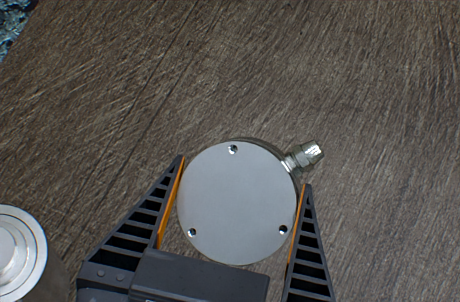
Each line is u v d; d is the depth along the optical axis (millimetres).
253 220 623
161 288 463
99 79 907
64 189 865
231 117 897
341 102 906
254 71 915
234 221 625
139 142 884
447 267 849
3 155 875
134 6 938
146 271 471
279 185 620
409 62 924
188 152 882
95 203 861
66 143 881
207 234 627
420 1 950
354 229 859
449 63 925
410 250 854
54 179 868
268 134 891
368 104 906
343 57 924
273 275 841
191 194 627
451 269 848
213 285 471
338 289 838
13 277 714
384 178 879
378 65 922
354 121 899
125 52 919
